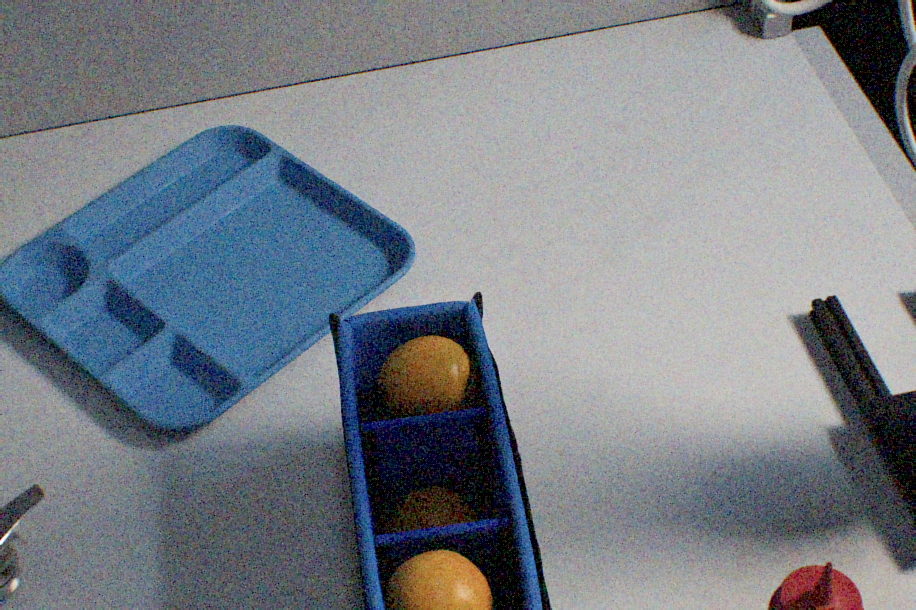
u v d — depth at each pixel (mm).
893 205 1286
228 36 1374
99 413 1172
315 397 1173
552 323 1214
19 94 1367
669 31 1458
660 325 1207
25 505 1043
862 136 1350
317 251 1276
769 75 1408
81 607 1056
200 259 1276
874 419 1102
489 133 1370
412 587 903
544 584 940
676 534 1075
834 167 1321
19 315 1220
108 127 1399
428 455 1024
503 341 1203
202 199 1297
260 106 1410
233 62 1396
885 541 1063
